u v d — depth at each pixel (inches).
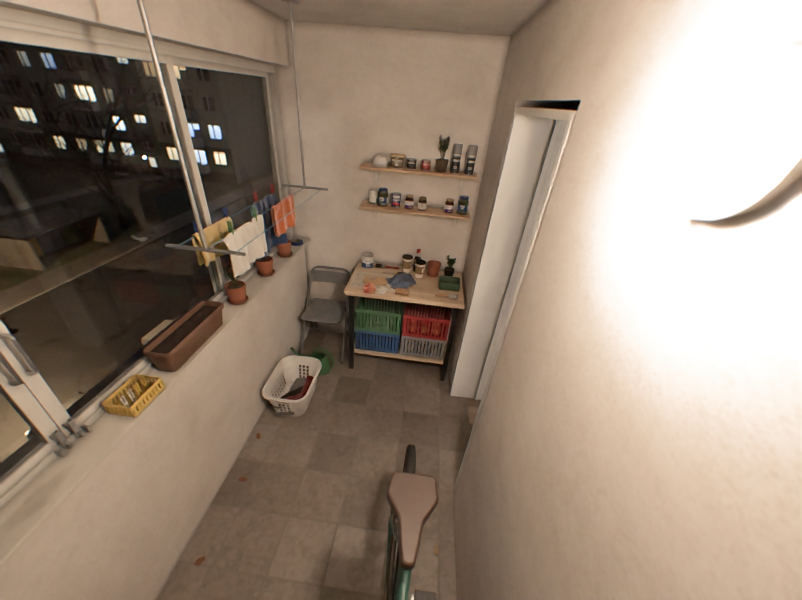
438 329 111.81
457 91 90.73
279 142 102.04
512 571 40.10
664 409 19.85
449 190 105.01
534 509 36.09
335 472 88.22
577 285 32.56
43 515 39.64
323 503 81.33
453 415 107.09
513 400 47.39
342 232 116.87
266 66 87.44
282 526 76.42
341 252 121.13
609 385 25.50
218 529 75.00
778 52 13.69
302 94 95.39
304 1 66.52
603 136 31.05
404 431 100.58
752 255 15.70
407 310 122.84
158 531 62.29
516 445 43.98
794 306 13.71
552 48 49.21
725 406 16.12
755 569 13.96
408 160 97.08
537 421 38.15
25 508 40.14
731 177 14.54
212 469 78.10
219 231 59.59
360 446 95.25
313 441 95.56
